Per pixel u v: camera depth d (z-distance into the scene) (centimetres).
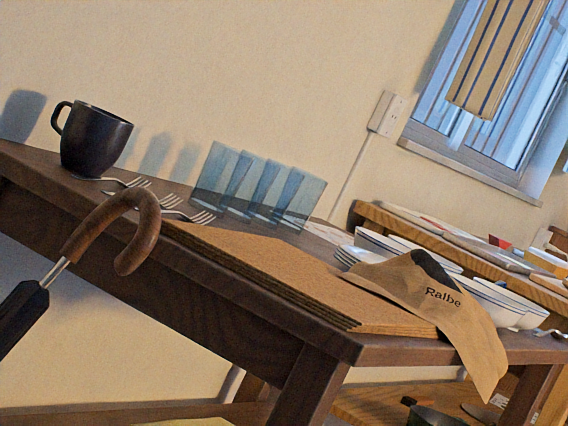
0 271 213.1
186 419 260.1
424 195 361.8
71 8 199.1
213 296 176.4
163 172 242.5
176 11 223.1
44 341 233.2
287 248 208.5
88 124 193.8
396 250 245.2
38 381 237.2
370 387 362.7
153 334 266.2
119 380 262.5
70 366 244.4
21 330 172.1
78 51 205.3
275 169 279.7
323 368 169.0
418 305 206.2
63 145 195.8
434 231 324.5
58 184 181.0
